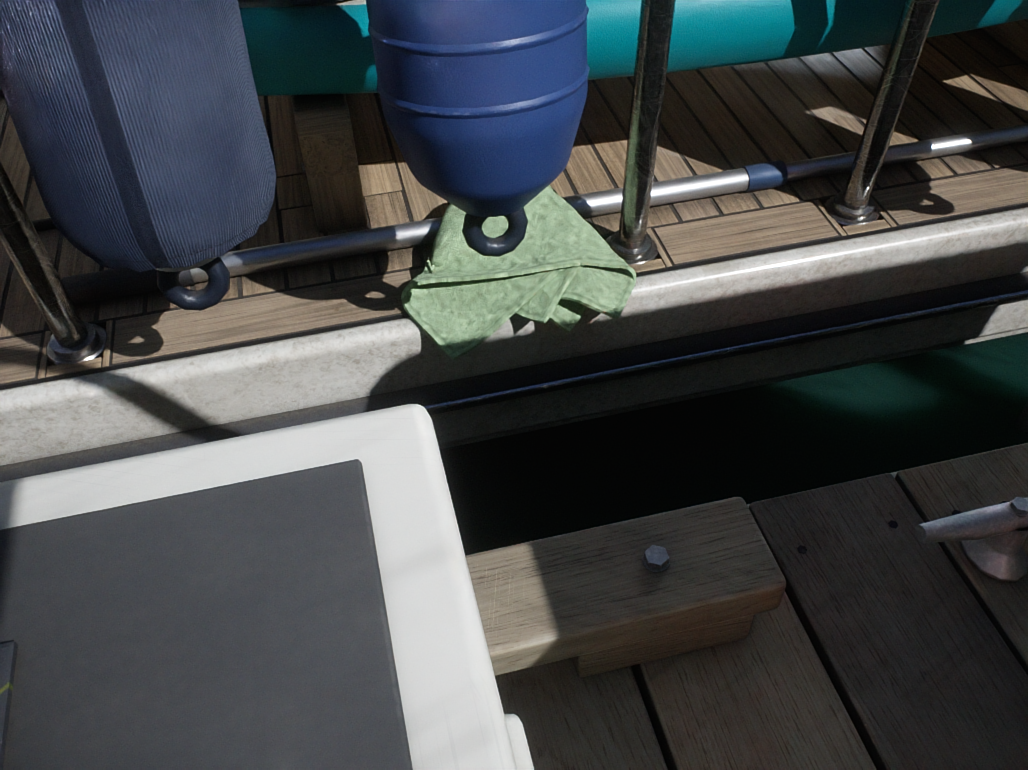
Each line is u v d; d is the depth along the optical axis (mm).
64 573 317
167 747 273
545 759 673
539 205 1053
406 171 1210
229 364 974
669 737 682
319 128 1027
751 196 1149
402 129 712
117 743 274
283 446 359
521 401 1115
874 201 1135
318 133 1030
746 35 1007
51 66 591
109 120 613
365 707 280
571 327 1004
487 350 1043
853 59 1384
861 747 673
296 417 1031
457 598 311
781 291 1088
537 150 710
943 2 1034
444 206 1153
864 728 686
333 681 287
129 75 601
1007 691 698
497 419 1128
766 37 1014
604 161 1213
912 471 846
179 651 294
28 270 895
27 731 277
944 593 757
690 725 688
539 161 721
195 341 994
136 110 614
